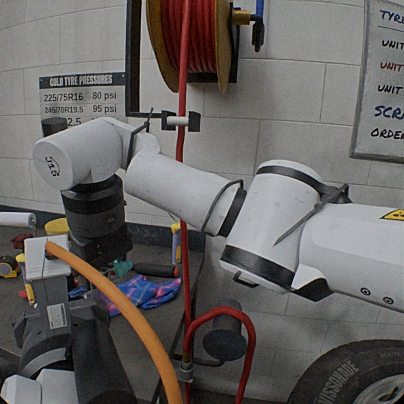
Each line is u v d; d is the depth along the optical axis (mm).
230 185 279
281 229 227
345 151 819
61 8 858
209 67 595
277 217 231
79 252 368
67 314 210
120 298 121
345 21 710
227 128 872
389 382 532
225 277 1031
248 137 867
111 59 880
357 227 194
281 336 1061
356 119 772
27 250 195
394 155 776
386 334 967
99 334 185
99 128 310
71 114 962
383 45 694
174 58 566
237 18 555
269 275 217
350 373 561
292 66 781
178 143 516
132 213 1032
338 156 827
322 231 214
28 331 241
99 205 324
